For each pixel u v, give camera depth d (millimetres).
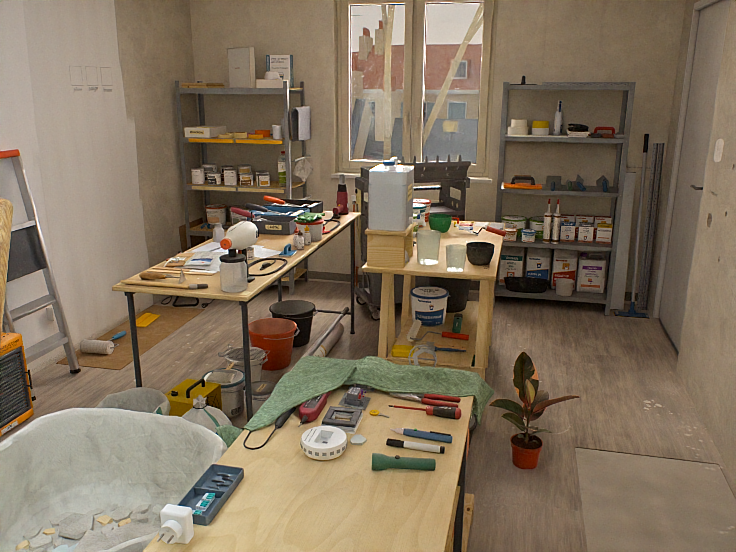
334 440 1471
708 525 2483
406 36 4904
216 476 1392
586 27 4555
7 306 3260
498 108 4833
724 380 2961
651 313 4769
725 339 2987
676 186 4392
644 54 4519
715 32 3708
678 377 3734
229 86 5095
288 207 3954
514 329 4459
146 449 1939
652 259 4868
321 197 5331
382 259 3007
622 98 4609
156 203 4878
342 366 1815
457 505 1991
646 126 4638
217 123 5363
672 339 4206
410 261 3118
